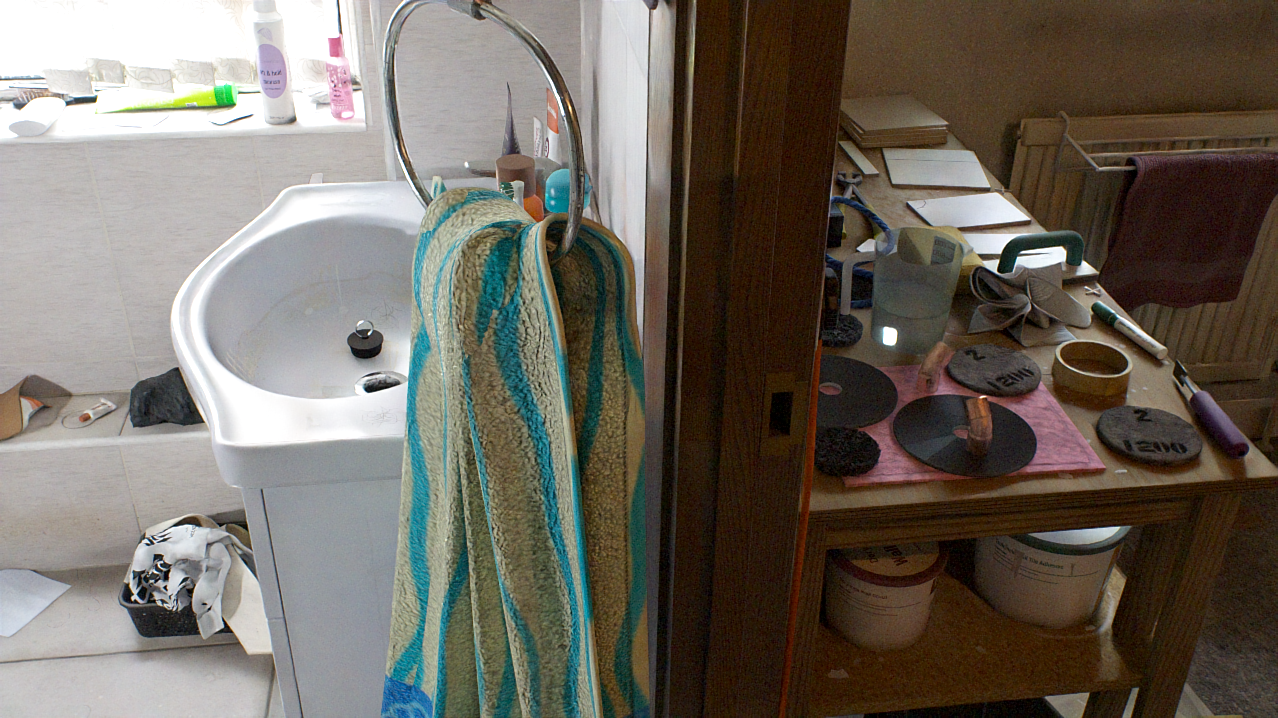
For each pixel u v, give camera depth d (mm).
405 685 1103
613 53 1302
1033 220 1813
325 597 1237
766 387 989
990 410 1360
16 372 2284
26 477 2215
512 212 874
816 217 917
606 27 1352
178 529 2125
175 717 2024
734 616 1100
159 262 2209
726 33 836
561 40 1615
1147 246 2211
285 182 2163
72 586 2289
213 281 1389
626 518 913
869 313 1566
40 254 2172
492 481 891
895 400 1373
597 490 896
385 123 1640
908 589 1417
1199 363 2573
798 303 954
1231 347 2566
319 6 2092
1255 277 2477
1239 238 2236
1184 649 1411
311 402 1180
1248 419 2725
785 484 1045
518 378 863
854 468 1255
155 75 2122
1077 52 2235
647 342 1035
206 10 2092
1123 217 2155
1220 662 2162
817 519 1228
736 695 1153
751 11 818
